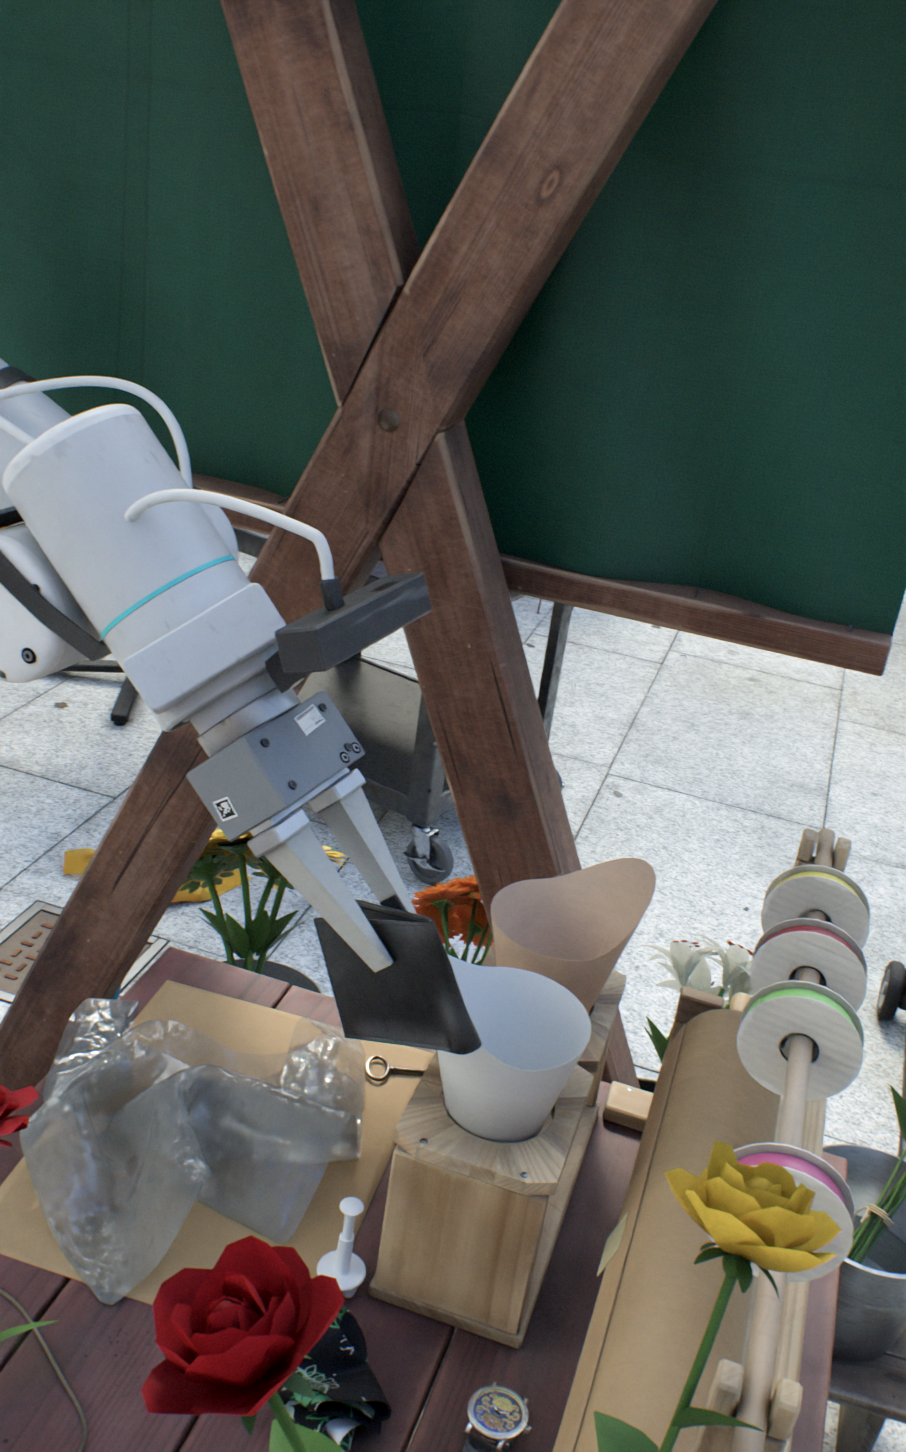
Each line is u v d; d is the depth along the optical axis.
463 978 1.060
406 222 1.186
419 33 1.190
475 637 1.260
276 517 0.751
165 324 1.384
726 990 1.892
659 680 4.279
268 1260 0.524
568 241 1.159
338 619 0.738
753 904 3.091
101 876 1.511
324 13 1.092
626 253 1.205
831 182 1.151
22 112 1.311
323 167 1.139
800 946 0.966
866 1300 1.605
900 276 1.157
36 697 3.560
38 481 0.793
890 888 3.251
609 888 1.190
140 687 0.773
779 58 1.115
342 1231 1.049
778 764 3.816
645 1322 0.865
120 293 1.377
